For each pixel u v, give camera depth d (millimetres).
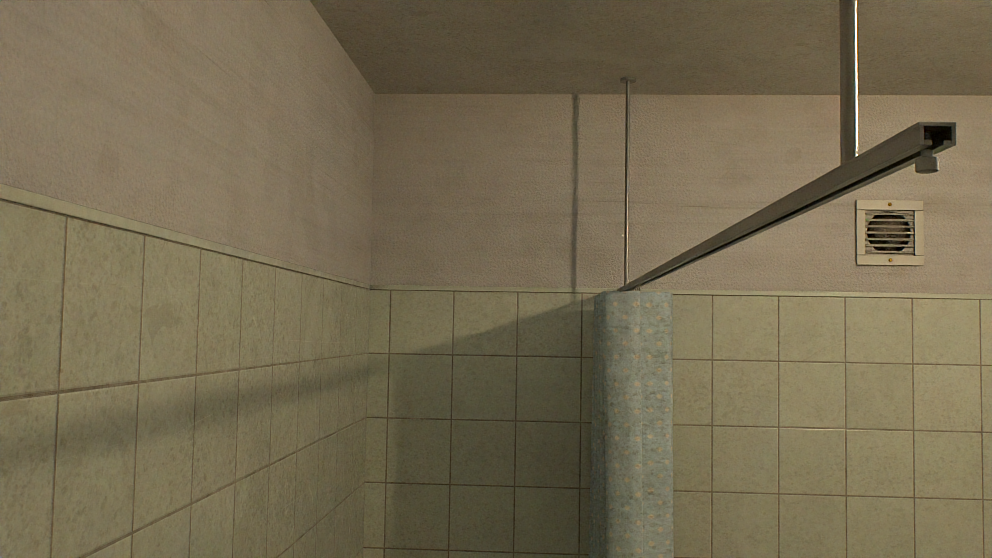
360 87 1964
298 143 1475
